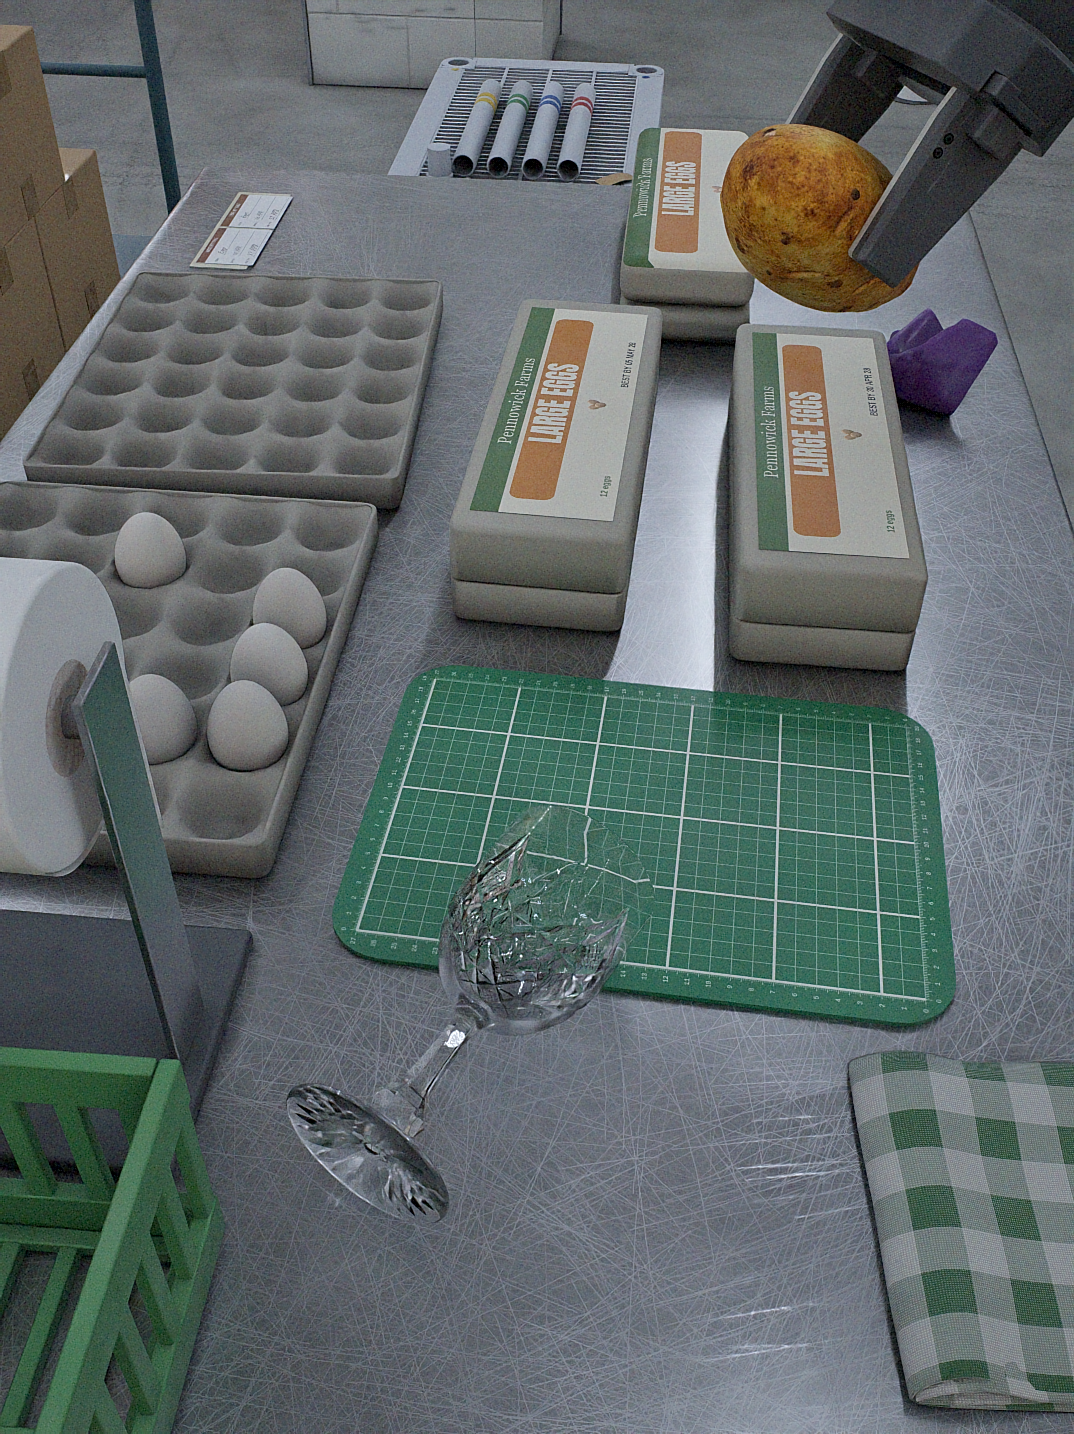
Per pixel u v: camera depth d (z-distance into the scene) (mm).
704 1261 559
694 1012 649
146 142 3913
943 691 820
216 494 921
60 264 2474
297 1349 532
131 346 1098
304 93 4226
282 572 799
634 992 656
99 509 927
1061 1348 526
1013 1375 514
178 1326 507
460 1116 607
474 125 2494
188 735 742
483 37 4145
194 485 949
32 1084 491
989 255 3402
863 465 872
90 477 949
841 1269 557
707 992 654
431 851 719
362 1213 573
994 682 827
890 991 655
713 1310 544
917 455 1016
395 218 1325
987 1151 586
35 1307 543
